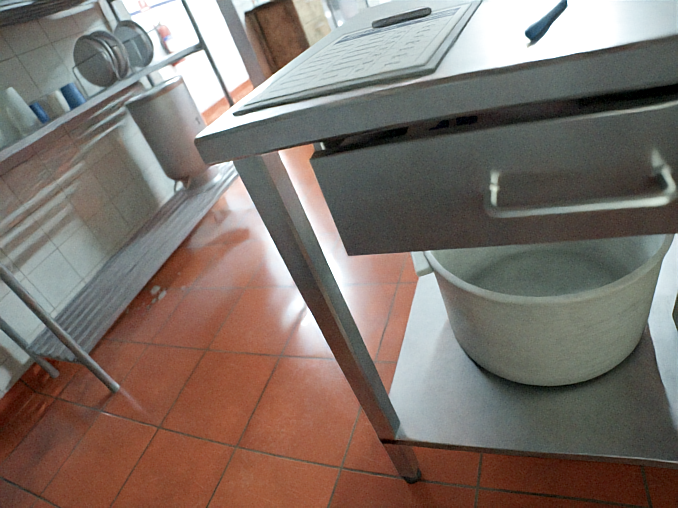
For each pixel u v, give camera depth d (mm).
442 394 799
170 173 2147
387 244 436
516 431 684
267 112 399
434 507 826
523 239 378
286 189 478
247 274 1816
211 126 440
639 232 333
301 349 1350
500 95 300
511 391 748
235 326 1558
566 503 738
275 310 1554
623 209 285
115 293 1699
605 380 691
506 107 307
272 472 1023
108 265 1956
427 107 325
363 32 581
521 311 610
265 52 3397
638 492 706
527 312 606
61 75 1843
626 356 687
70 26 1884
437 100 319
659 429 592
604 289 545
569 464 792
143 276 1701
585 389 693
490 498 800
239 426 1178
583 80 272
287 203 478
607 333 613
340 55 486
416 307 1012
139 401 1397
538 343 643
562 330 608
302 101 387
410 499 858
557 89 282
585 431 636
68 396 1550
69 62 1881
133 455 1207
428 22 489
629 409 634
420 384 836
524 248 1021
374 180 391
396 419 762
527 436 669
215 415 1240
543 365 676
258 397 1245
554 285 903
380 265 1554
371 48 461
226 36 5216
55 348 1495
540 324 612
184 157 2087
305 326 1431
